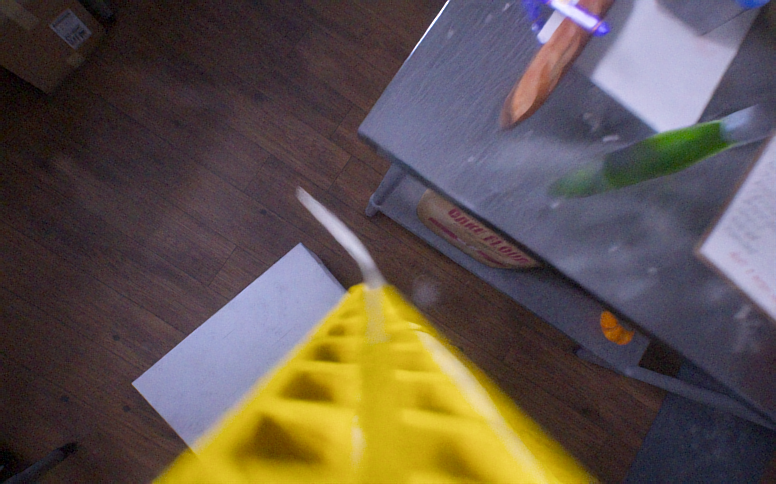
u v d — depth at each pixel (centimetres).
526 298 118.3
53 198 126.5
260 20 141.5
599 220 55.3
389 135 51.7
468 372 40.8
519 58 55.5
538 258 54.9
